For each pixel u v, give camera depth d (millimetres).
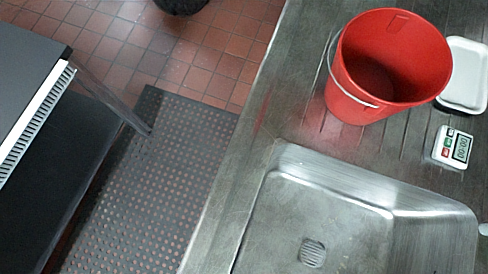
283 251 799
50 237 1148
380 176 574
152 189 1439
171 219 1391
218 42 1699
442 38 459
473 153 577
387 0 690
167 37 1709
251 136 569
